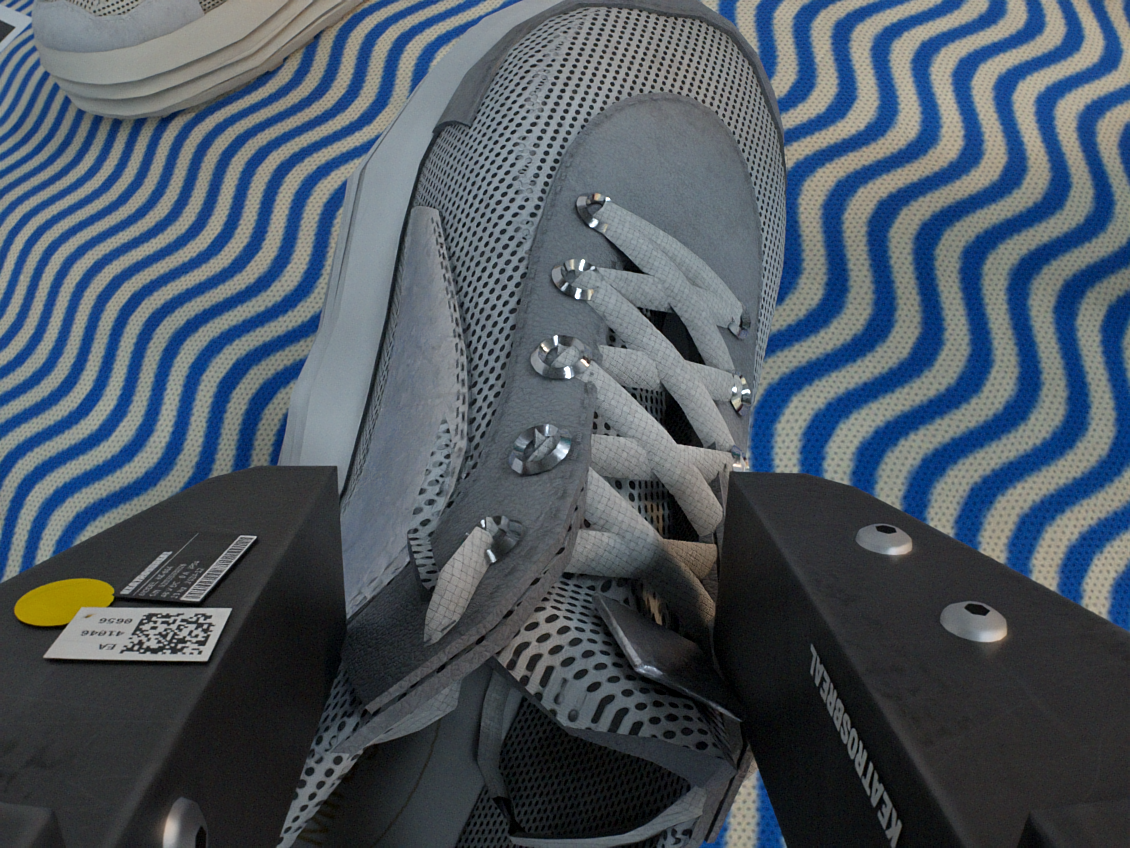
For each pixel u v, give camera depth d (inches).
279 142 13.05
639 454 4.81
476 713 7.14
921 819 2.03
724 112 7.12
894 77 11.25
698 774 3.35
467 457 4.97
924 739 2.20
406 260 6.65
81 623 2.66
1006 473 8.77
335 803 6.49
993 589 3.07
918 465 9.01
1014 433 8.92
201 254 12.39
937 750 2.15
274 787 3.06
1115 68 10.64
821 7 12.06
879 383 9.49
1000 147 10.46
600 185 6.02
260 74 13.57
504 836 6.43
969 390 9.23
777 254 7.44
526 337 5.17
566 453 4.45
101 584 2.94
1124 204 9.76
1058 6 11.30
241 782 2.68
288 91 13.54
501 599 3.79
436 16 13.58
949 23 11.50
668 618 4.89
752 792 8.02
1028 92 10.74
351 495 6.24
